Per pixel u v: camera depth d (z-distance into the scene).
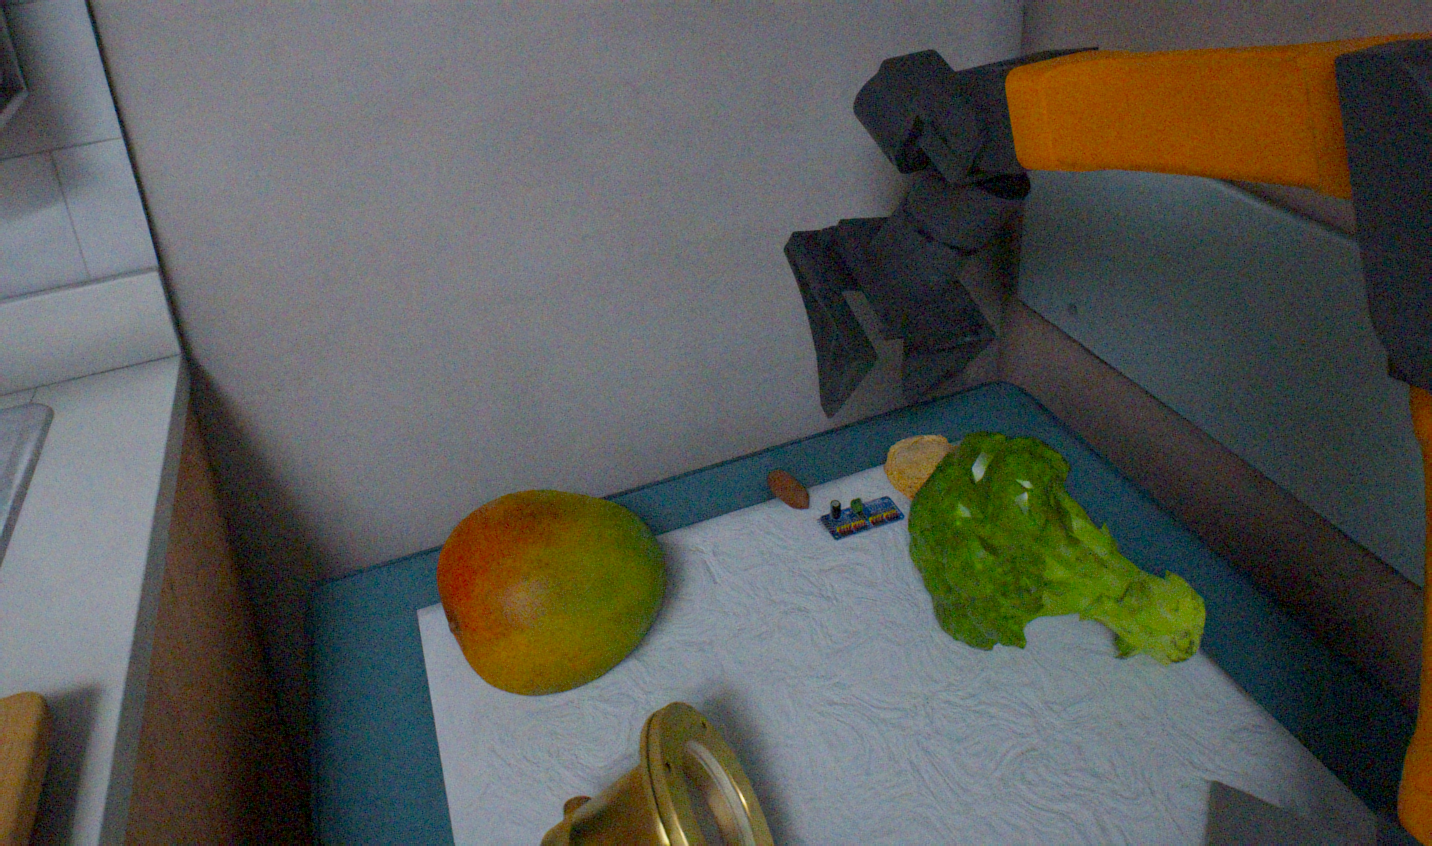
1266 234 0.633
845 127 0.820
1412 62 0.312
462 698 0.636
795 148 0.812
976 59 0.837
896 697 0.608
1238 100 0.392
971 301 0.675
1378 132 0.323
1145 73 0.435
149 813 0.453
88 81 0.627
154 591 0.518
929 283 0.620
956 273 0.618
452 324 0.771
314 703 0.648
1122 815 0.530
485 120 0.724
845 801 0.552
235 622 0.722
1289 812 0.513
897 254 0.623
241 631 0.737
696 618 0.677
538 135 0.740
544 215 0.763
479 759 0.596
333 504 0.792
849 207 0.848
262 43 0.659
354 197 0.713
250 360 0.730
